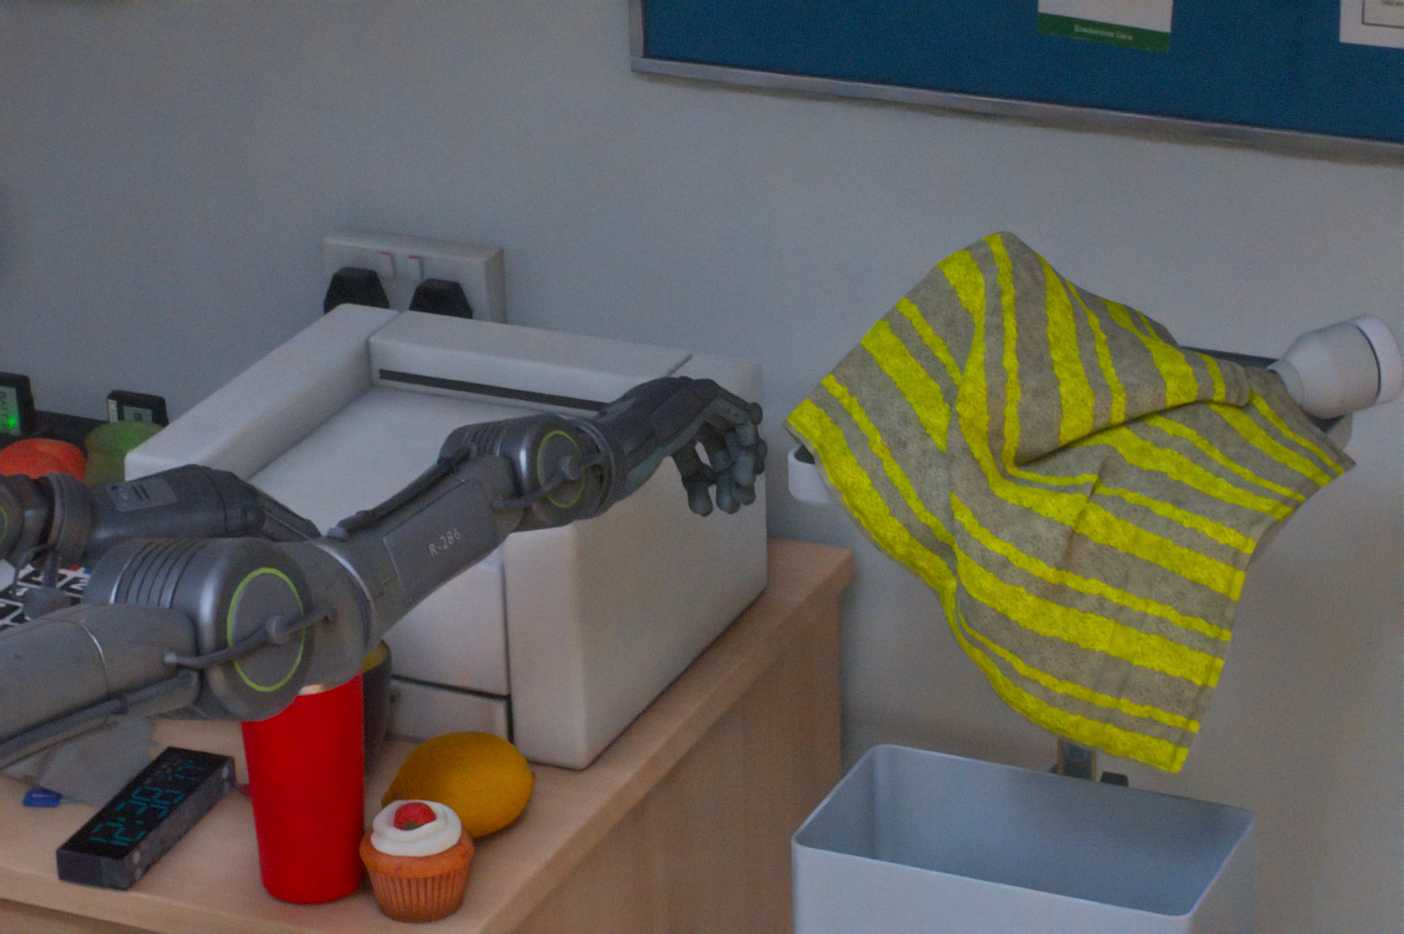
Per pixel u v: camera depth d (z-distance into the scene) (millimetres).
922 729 3300
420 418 3109
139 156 3404
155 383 3487
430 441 3069
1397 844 3161
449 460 2539
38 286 3499
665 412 2707
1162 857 2827
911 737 3307
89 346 3501
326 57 3291
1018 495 2637
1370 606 3093
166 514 2747
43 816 2865
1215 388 2672
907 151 3108
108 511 2743
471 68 3239
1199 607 2617
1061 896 2684
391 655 2874
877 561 3257
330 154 3325
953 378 2697
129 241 3441
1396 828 3156
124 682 2234
